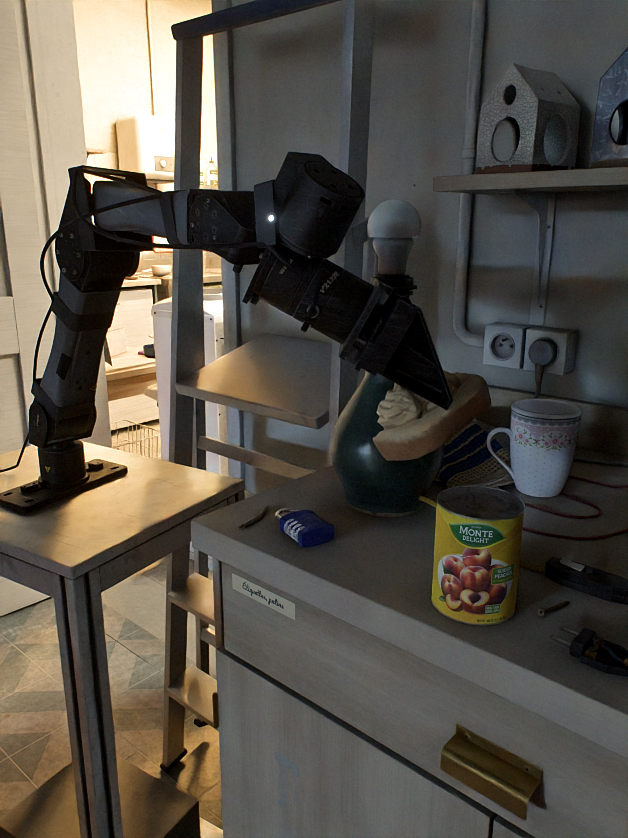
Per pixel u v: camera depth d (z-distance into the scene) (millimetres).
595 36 960
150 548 903
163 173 4373
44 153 2068
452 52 1101
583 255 1031
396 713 665
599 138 856
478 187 938
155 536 910
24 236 2040
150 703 1838
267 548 742
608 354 1037
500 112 929
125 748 1683
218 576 1085
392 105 1193
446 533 596
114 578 855
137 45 4370
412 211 751
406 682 647
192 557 2576
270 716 805
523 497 879
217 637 1120
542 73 947
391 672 658
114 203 745
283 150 1378
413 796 673
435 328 1229
